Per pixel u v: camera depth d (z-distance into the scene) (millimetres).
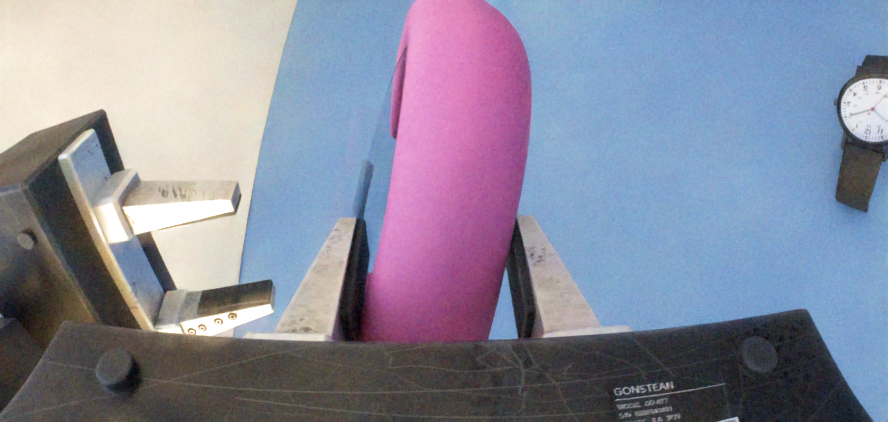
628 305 286
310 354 52
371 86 550
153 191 138
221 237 714
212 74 704
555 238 335
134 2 589
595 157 323
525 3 398
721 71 263
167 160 650
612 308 293
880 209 177
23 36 469
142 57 610
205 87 696
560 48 362
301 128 665
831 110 204
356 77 581
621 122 313
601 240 309
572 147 339
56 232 107
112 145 149
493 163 97
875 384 164
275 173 700
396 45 531
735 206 247
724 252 247
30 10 474
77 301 117
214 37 704
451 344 53
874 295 173
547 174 350
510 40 109
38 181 100
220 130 717
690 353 51
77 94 532
